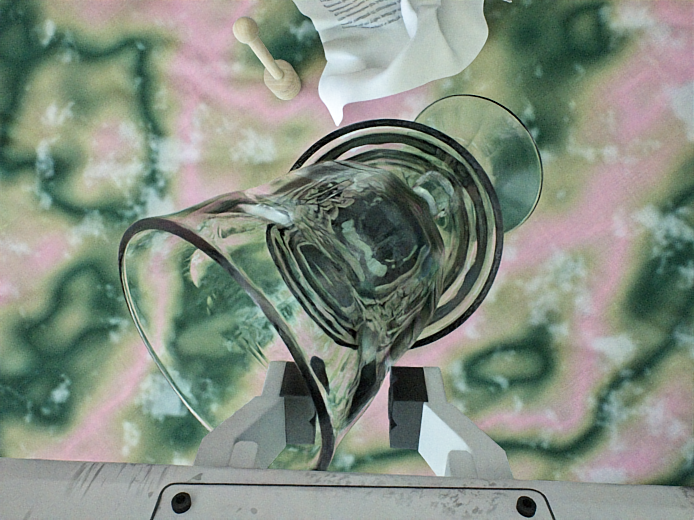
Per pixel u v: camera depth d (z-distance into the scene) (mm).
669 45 330
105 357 379
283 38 351
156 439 380
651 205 338
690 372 343
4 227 379
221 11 353
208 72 357
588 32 334
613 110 336
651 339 344
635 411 348
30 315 382
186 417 377
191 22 356
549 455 355
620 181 338
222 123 359
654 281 341
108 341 378
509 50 339
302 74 352
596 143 338
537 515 97
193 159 363
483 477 114
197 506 97
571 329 348
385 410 363
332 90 329
